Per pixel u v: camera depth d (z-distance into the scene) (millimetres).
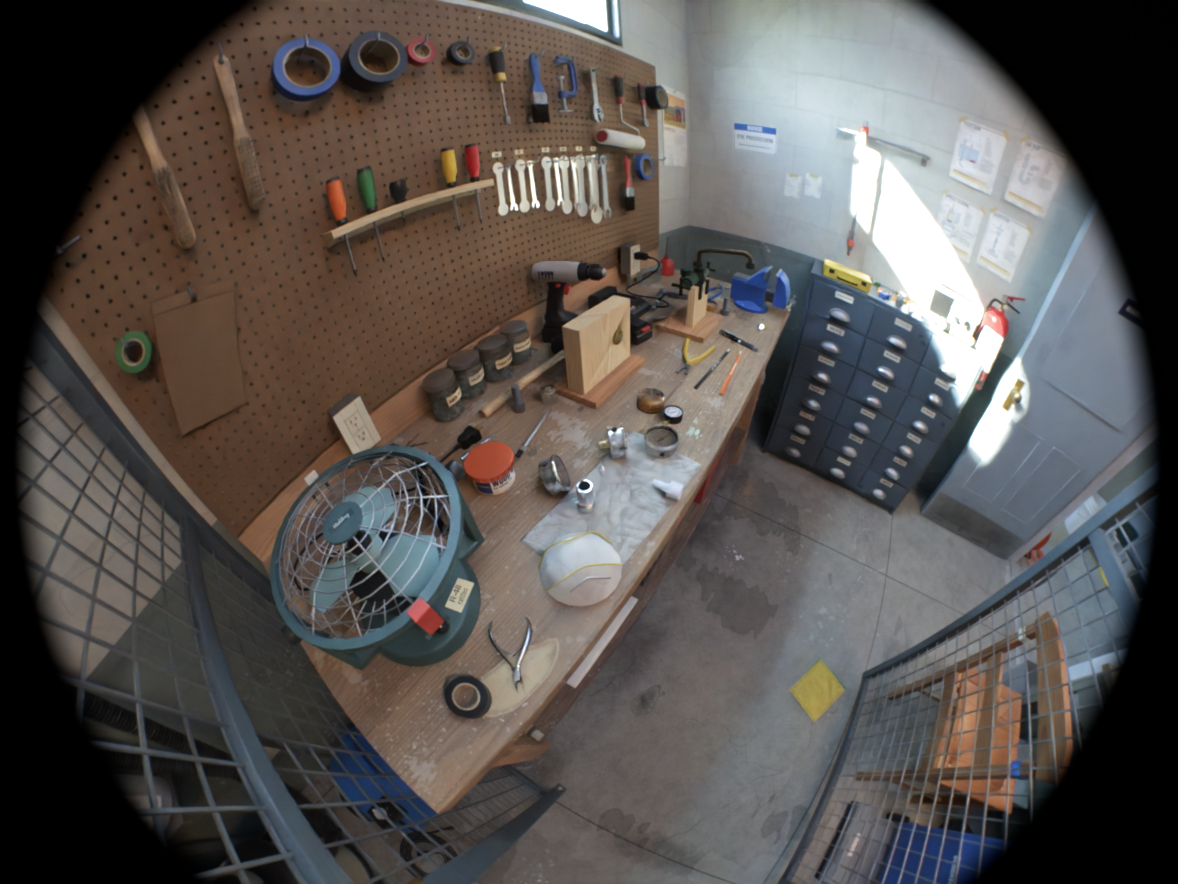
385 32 247
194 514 380
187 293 254
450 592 500
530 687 430
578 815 817
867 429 1382
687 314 1008
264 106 202
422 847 664
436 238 649
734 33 699
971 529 1261
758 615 1310
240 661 516
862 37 433
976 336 900
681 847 688
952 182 626
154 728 222
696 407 805
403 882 534
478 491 673
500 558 575
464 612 480
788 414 1654
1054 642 272
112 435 204
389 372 713
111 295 153
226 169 218
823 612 1264
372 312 613
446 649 449
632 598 1156
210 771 339
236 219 281
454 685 412
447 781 324
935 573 1243
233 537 489
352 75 255
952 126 467
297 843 107
